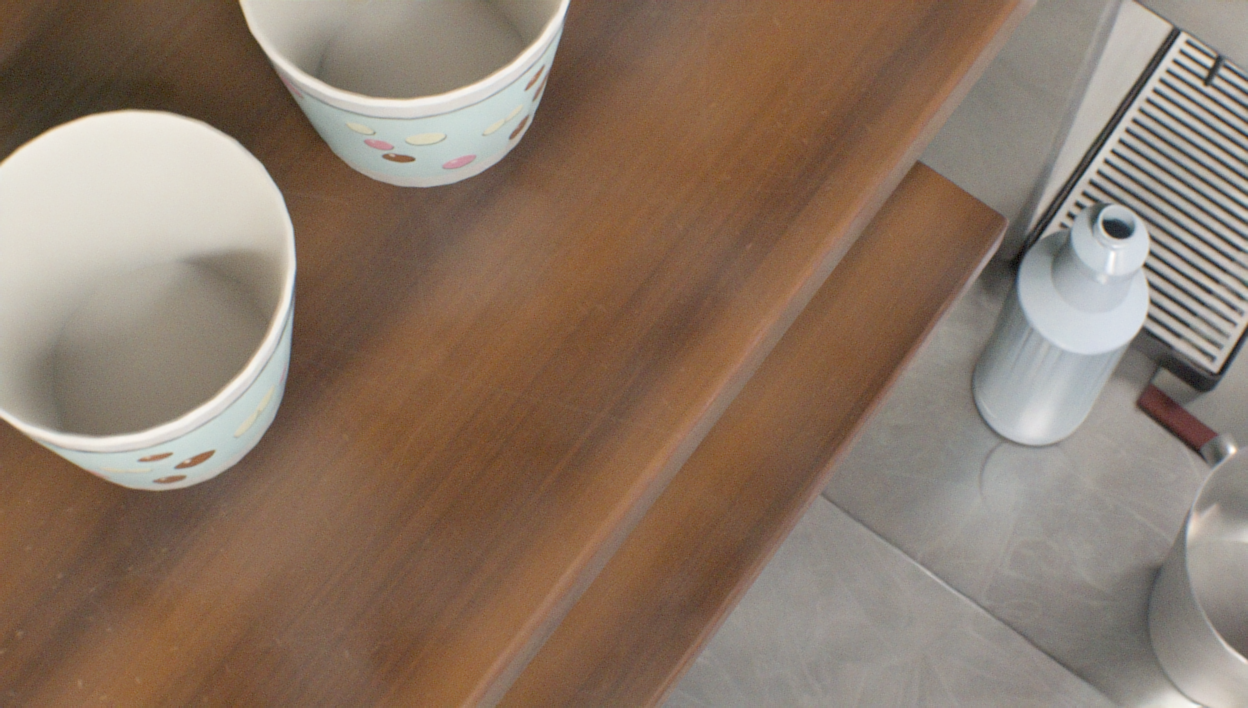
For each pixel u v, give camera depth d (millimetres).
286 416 449
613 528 440
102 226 444
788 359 762
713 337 458
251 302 457
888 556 1255
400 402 450
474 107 429
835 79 488
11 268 427
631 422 449
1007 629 1235
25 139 478
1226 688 1160
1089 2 1067
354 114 427
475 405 450
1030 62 1150
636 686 707
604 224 470
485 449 446
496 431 448
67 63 488
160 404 446
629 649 713
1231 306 1342
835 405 754
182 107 482
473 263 465
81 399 446
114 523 437
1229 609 1253
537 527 438
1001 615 1256
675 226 470
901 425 1310
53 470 442
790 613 1239
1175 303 1344
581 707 704
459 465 444
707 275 465
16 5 495
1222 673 1137
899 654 1228
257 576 433
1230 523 1251
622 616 718
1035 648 1230
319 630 428
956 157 1290
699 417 452
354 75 483
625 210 472
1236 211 1344
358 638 427
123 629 427
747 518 734
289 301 400
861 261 779
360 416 449
